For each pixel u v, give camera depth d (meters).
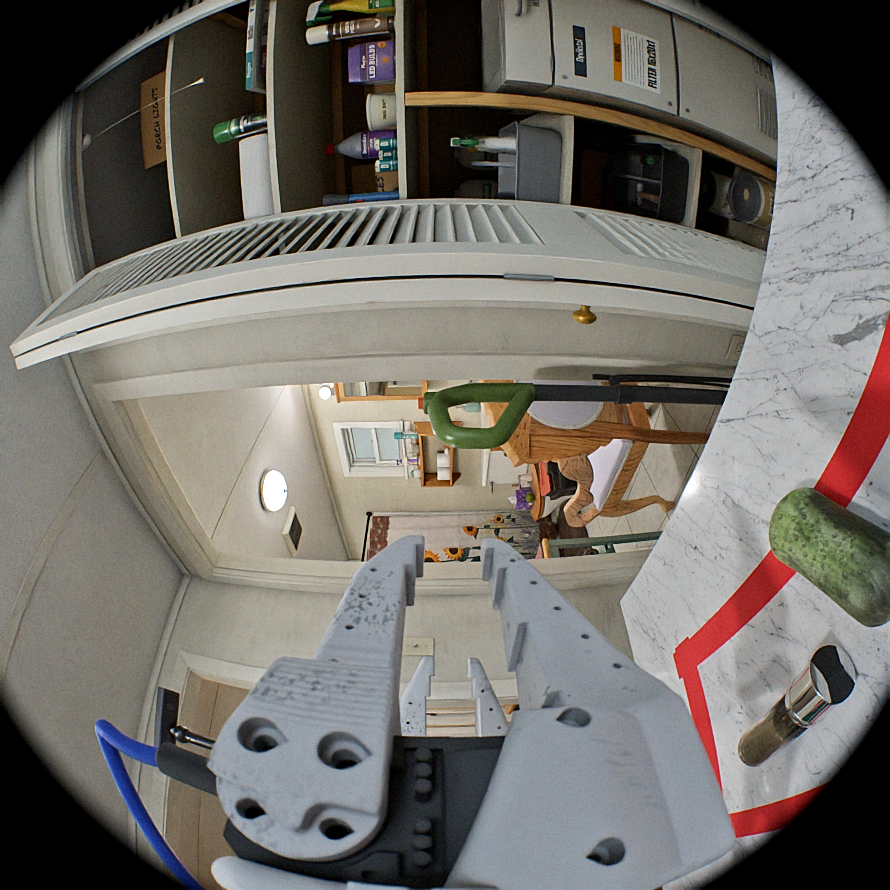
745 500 0.297
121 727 0.761
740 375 0.302
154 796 0.645
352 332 0.797
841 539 0.143
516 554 0.099
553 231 0.515
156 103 0.598
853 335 0.154
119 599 0.974
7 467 0.546
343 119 1.140
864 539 0.126
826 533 0.156
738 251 0.610
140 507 1.140
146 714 0.900
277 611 1.332
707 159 1.085
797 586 0.212
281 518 2.600
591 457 1.630
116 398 0.853
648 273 0.434
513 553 0.100
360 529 4.153
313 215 0.644
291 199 0.902
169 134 0.643
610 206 1.204
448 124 1.174
